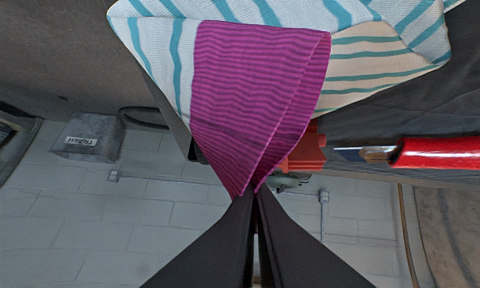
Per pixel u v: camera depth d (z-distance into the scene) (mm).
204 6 86
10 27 1008
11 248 1587
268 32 75
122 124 1789
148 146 1896
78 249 1596
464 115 168
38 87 1415
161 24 90
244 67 79
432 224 1730
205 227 1710
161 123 1758
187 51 89
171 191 1782
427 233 1758
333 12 78
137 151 1878
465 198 1551
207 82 89
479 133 193
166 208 1735
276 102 72
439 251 1668
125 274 1567
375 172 331
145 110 1502
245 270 54
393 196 1919
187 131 245
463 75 131
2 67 1274
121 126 1775
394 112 171
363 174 351
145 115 1647
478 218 1483
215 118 89
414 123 184
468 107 159
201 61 88
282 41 72
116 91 1365
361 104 164
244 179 76
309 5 78
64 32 971
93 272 1559
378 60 110
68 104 1592
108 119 1661
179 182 1794
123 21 93
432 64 110
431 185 378
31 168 1761
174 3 91
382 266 1720
